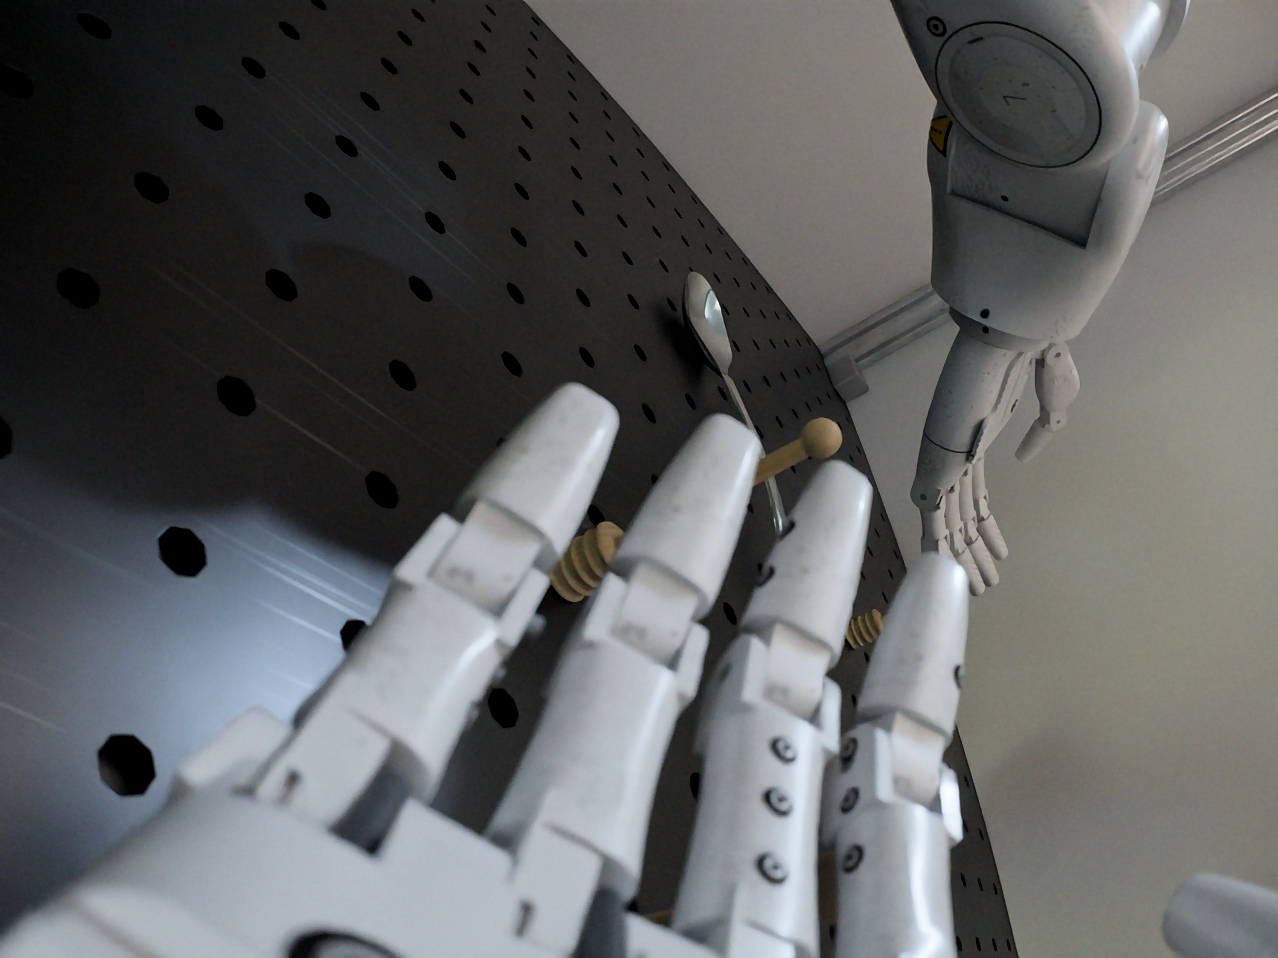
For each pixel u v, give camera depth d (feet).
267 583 0.578
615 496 1.134
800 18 2.263
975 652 2.400
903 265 3.048
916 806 0.292
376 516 0.716
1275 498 1.945
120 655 0.446
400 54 1.234
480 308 1.061
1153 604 2.083
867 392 3.222
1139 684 2.004
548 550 0.304
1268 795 1.615
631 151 2.269
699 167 2.673
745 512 1.564
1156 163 0.887
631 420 1.308
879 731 0.322
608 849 0.209
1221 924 0.209
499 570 0.280
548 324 1.217
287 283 0.760
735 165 2.676
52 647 0.406
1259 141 2.435
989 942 1.672
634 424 1.311
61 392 0.482
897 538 2.798
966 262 1.095
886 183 2.757
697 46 2.327
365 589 0.663
